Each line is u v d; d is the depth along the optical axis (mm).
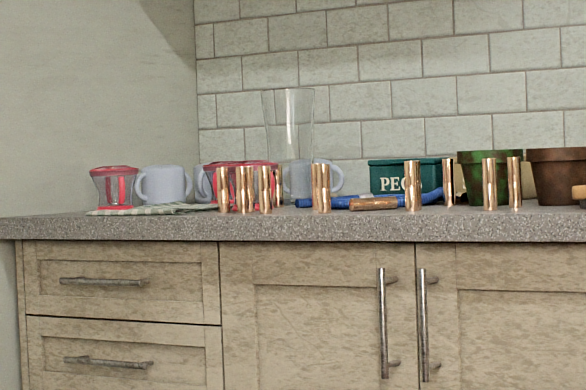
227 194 2528
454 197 2435
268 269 2378
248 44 3115
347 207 2454
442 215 2124
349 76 2959
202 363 2485
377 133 2923
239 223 2358
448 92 2817
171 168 2878
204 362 2482
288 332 2368
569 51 2654
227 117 3159
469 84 2788
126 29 3036
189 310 2487
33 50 2827
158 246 2524
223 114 3165
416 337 2209
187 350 2505
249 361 2411
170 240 2523
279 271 2364
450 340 2172
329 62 2987
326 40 2991
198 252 2468
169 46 3143
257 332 2407
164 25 3130
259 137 3108
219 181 2526
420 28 2849
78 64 2924
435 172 2684
